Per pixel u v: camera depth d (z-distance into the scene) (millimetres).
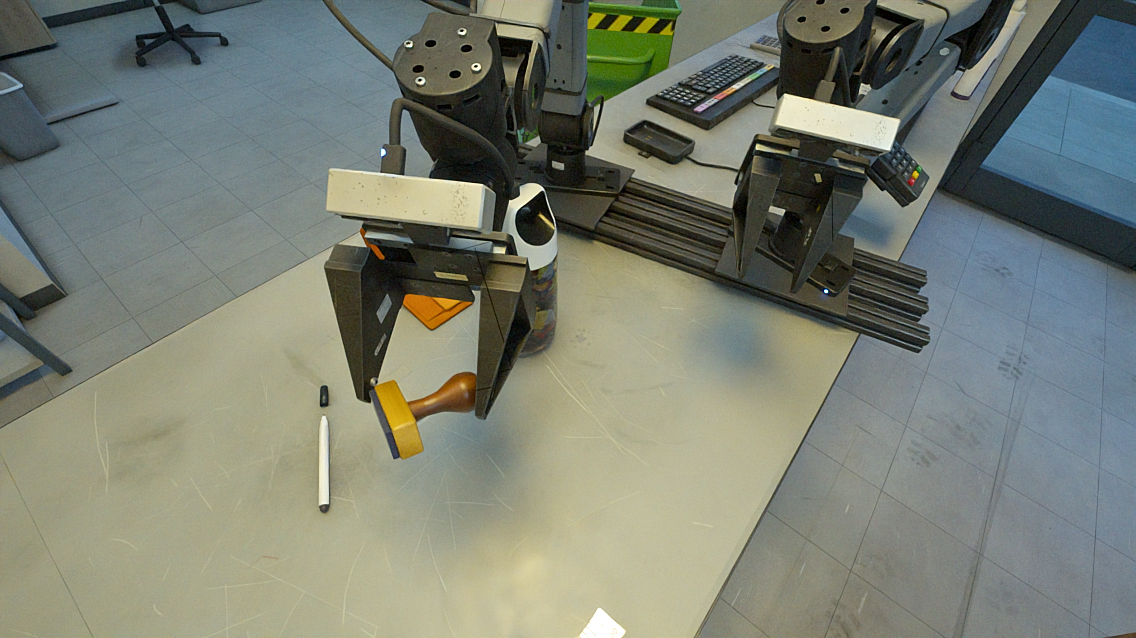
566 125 696
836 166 406
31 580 419
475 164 341
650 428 566
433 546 466
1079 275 2290
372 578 444
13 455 489
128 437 512
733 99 1105
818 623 1250
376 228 315
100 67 2948
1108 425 1726
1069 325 2056
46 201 2102
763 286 685
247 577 436
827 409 1687
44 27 2997
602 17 1628
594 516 496
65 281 1812
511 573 455
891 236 847
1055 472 1586
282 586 434
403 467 514
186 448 509
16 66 2894
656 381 610
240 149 2462
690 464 541
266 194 2238
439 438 539
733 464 544
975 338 1963
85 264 1876
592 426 563
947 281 2185
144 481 484
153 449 506
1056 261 2348
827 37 371
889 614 1275
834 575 1331
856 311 675
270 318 630
